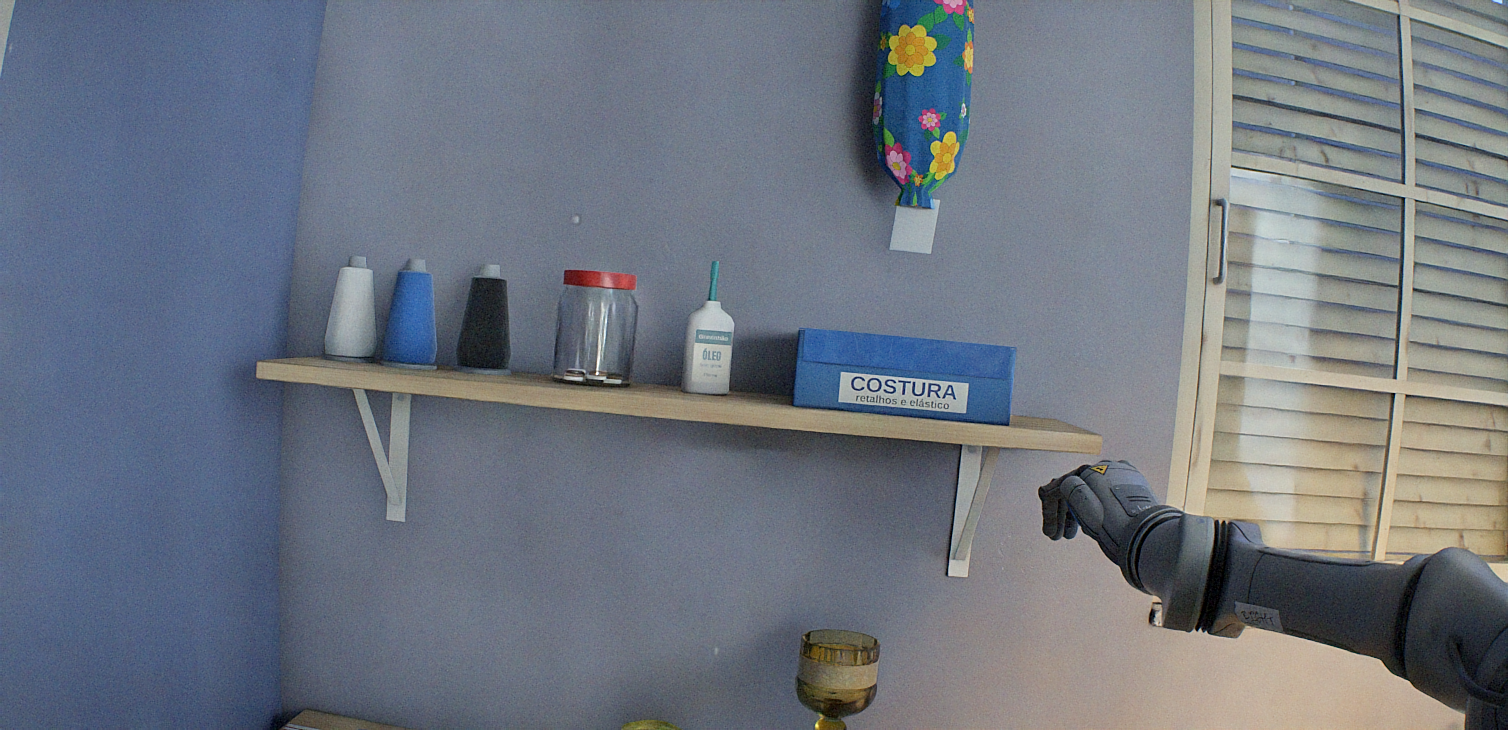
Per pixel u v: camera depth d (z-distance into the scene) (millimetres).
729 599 1237
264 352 1191
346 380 1045
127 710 903
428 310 1139
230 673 1131
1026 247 1204
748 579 1235
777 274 1219
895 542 1225
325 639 1265
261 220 1148
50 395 776
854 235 1213
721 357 1125
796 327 1221
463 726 1261
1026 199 1202
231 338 1106
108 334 861
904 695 1233
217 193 1038
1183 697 1216
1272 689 1210
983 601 1223
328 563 1260
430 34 1226
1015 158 1200
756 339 1223
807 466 1227
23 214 713
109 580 878
